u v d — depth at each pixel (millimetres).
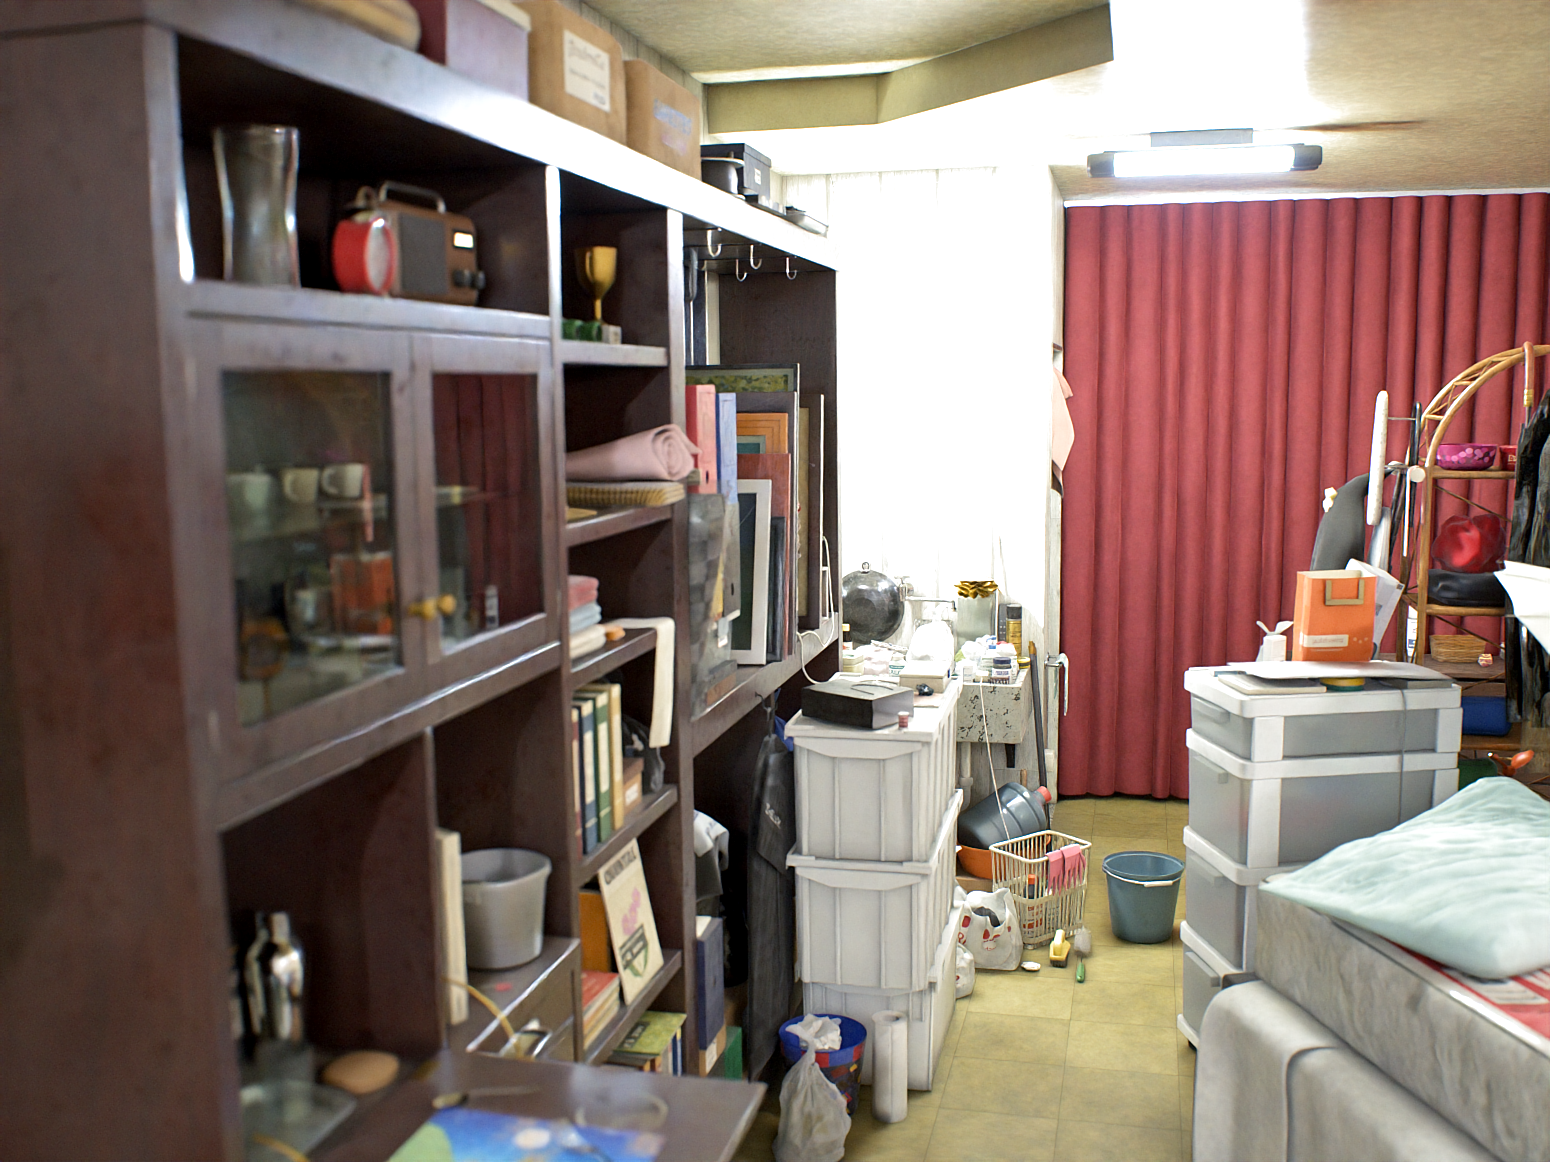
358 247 1870
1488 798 3236
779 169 5165
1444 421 4205
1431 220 5740
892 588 5399
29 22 1361
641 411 2904
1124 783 6425
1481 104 3990
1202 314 6017
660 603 2948
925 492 5356
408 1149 1694
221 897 1480
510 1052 2190
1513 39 3222
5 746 1482
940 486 5340
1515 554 4135
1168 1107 3679
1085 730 6403
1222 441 6066
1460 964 2680
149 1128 1504
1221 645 6209
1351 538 4415
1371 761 3597
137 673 1431
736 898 3687
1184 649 6243
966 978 4373
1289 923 3160
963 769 5202
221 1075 1482
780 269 4344
